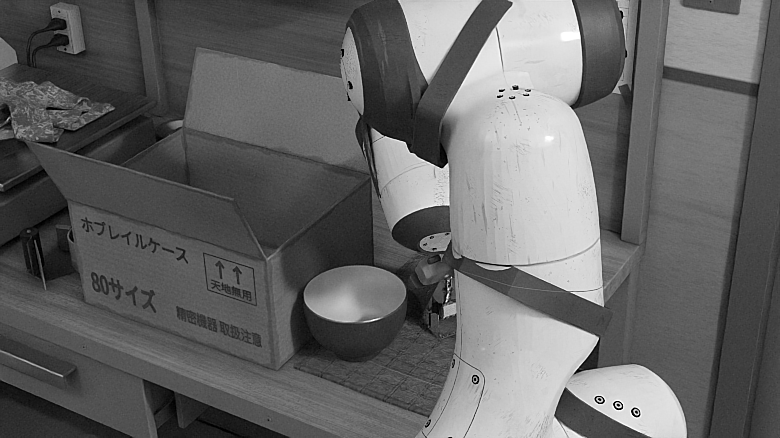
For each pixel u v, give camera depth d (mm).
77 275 1736
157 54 2134
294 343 1554
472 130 859
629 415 958
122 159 1964
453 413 918
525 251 858
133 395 1616
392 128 909
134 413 1633
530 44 897
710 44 1616
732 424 1854
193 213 1437
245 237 1423
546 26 900
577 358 896
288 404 1476
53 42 2190
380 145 1316
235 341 1547
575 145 859
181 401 1658
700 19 1608
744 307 1752
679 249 1780
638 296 1855
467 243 880
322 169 1663
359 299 1594
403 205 1280
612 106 1718
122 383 1617
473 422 905
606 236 1800
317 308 1569
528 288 862
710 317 1804
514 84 887
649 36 1621
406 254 1768
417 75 882
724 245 1738
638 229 1764
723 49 1609
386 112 898
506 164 845
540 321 877
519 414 894
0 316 1689
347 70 915
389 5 904
